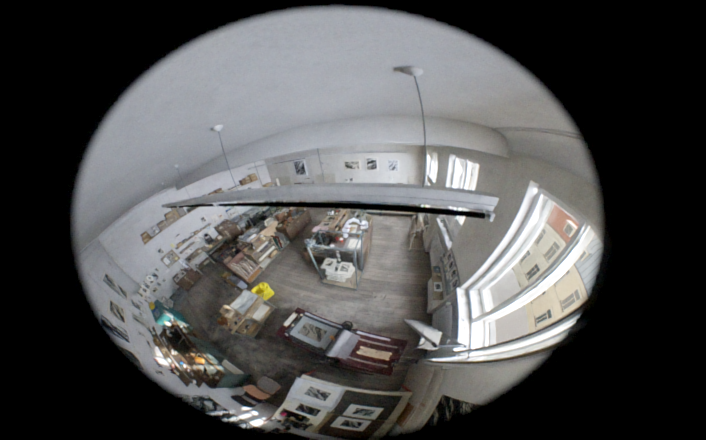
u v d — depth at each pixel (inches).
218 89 6.48
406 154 197.05
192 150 27.87
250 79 7.08
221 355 53.09
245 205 29.06
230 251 153.73
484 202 14.31
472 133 28.14
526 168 18.70
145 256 83.21
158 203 104.26
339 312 111.15
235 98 10.62
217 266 174.80
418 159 195.36
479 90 6.00
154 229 98.15
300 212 242.37
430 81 8.82
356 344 59.54
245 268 147.73
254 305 90.20
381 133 40.94
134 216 69.32
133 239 67.46
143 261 78.52
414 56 3.78
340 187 20.82
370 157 220.15
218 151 49.46
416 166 204.21
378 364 44.10
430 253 154.37
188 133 14.82
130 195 24.11
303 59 5.45
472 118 20.96
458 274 66.39
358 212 209.96
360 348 56.57
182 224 145.12
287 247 205.91
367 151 149.53
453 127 30.01
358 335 65.38
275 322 102.14
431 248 147.33
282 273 160.95
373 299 119.62
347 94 17.80
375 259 167.06
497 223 39.28
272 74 7.39
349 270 128.27
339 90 15.66
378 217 253.46
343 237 159.70
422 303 104.64
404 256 163.87
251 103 14.39
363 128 41.49
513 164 24.78
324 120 41.02
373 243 193.67
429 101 17.54
